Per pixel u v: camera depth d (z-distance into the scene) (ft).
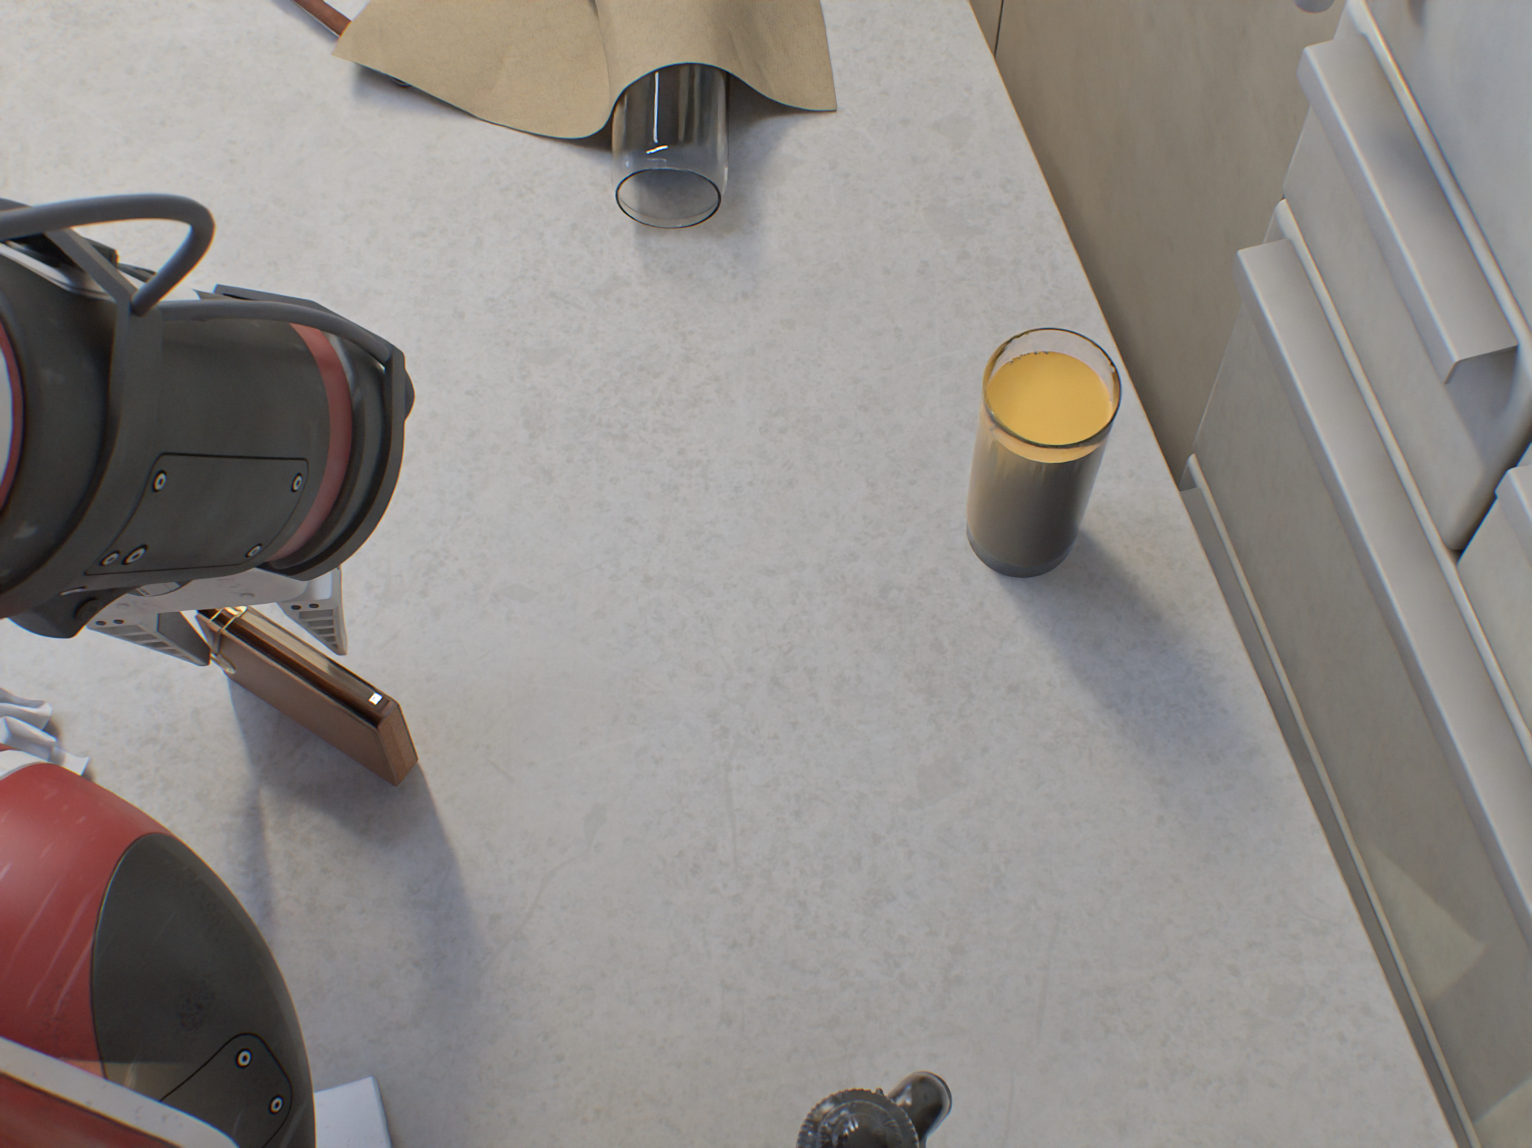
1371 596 4.726
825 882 3.761
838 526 4.049
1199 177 5.702
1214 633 3.966
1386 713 4.803
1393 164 3.989
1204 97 5.535
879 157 4.398
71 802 2.514
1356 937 3.730
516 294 4.253
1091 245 6.716
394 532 4.033
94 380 1.871
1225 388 5.280
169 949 2.444
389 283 4.260
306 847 3.777
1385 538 4.388
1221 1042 3.652
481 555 4.015
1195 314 5.979
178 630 3.599
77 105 4.430
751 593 3.989
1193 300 5.967
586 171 4.376
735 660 3.933
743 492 4.076
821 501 4.070
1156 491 4.087
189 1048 2.436
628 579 3.998
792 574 4.006
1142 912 3.744
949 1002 3.675
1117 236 6.457
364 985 3.676
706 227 4.323
